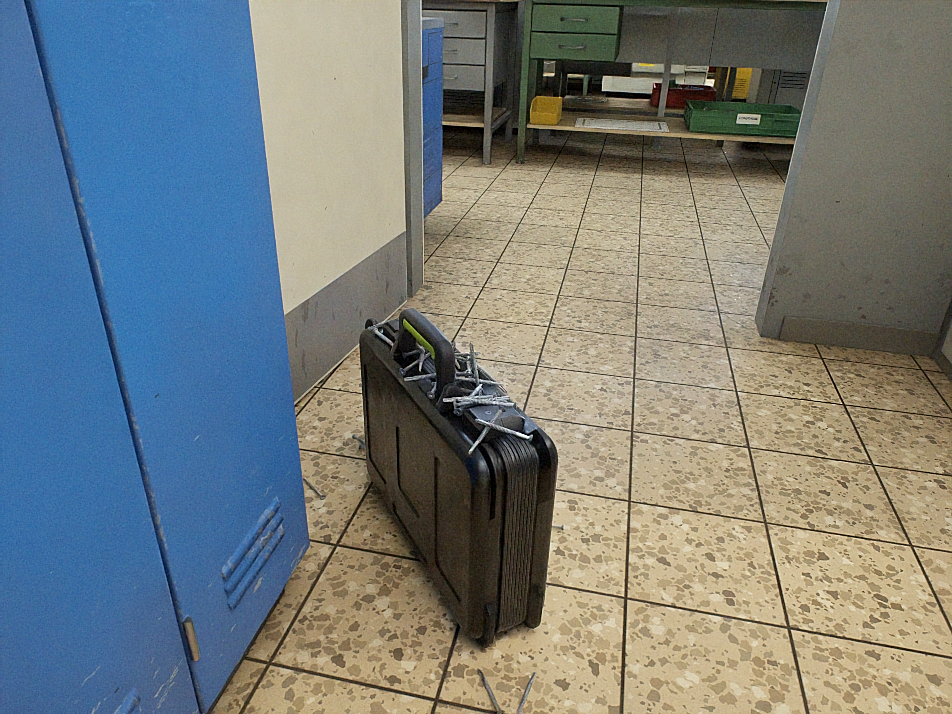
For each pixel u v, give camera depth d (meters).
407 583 1.146
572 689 0.978
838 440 1.549
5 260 0.473
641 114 4.589
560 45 3.634
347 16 1.536
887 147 1.727
